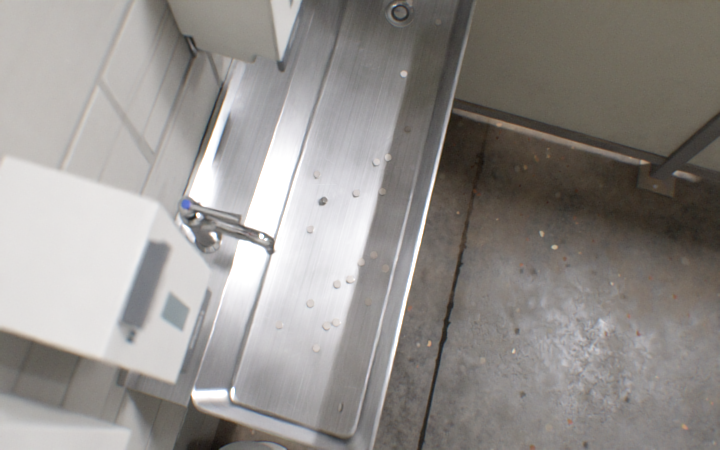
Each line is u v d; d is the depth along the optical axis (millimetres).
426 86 1355
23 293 509
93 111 683
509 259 1933
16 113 554
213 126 1060
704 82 1559
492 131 2059
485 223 1966
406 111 1336
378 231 1258
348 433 1144
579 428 1791
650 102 1693
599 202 1992
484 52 1707
